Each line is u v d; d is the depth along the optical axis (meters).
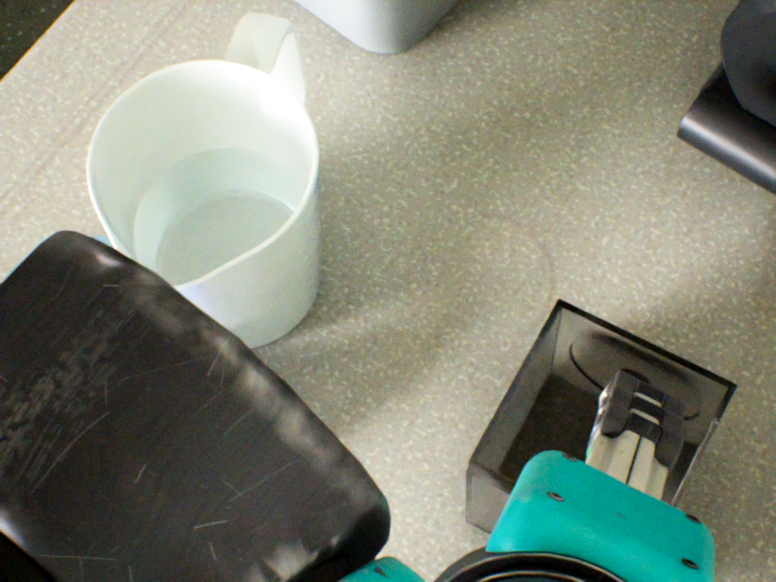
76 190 0.744
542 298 0.714
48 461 0.267
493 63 0.762
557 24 0.769
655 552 0.366
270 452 0.276
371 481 0.291
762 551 0.666
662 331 0.706
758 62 0.676
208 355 0.275
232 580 0.270
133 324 0.277
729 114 0.654
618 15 0.769
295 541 0.278
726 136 0.652
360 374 0.704
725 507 0.674
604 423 0.458
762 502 0.674
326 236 0.730
